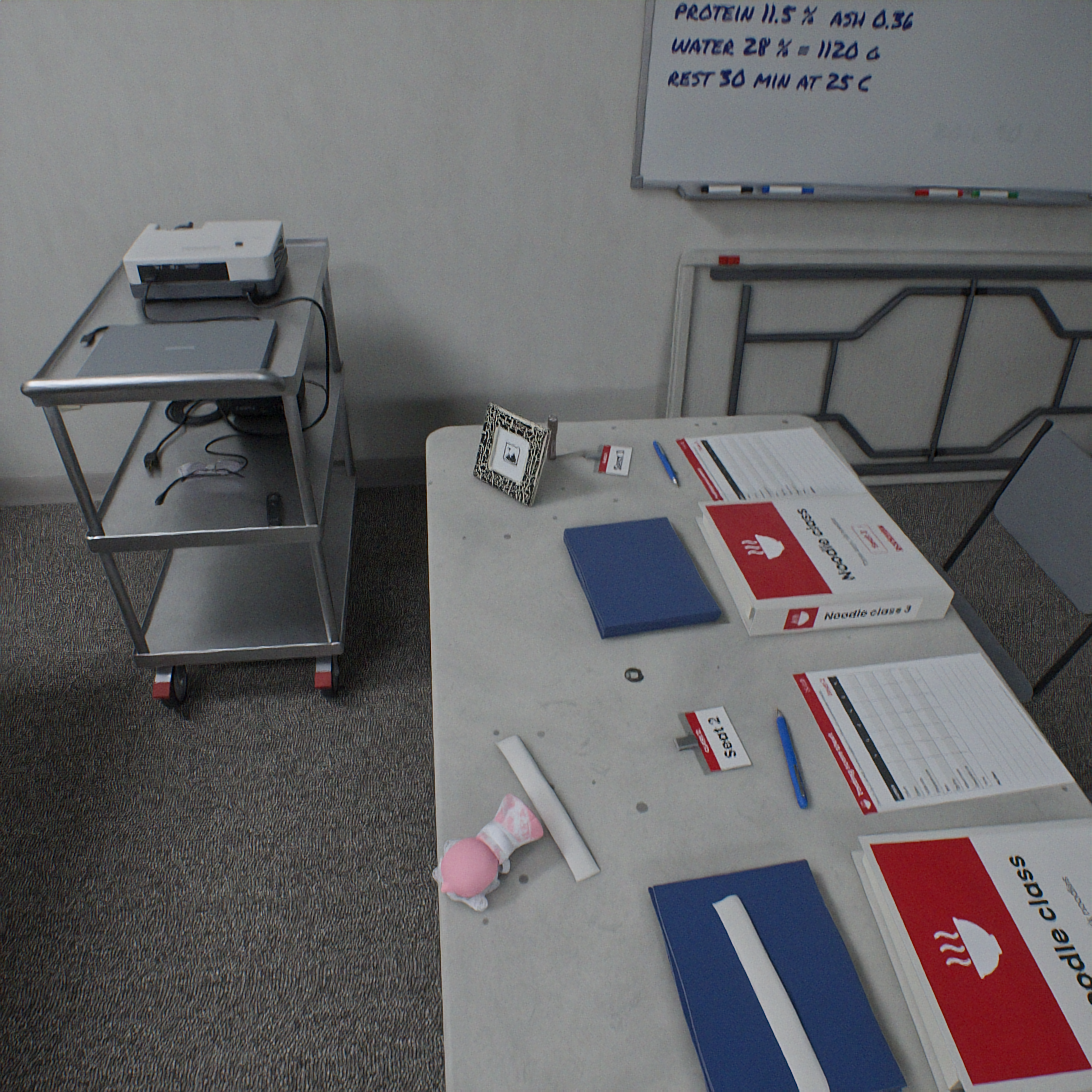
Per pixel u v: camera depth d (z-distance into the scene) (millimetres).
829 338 2462
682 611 1143
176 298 1737
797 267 2368
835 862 879
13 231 2055
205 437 1927
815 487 1432
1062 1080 667
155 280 1650
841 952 778
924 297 2462
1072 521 1463
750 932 782
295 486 1784
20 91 1863
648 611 1142
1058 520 1492
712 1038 715
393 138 2046
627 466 1461
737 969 764
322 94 1962
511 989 767
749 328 2442
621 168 2163
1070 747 1933
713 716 1029
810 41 2009
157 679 1857
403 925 1560
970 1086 664
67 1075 1326
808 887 830
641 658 1106
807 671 1096
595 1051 727
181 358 1474
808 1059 696
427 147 2070
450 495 1380
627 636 1137
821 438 1560
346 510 2272
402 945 1530
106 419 2417
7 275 2120
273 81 1930
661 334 2480
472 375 2486
